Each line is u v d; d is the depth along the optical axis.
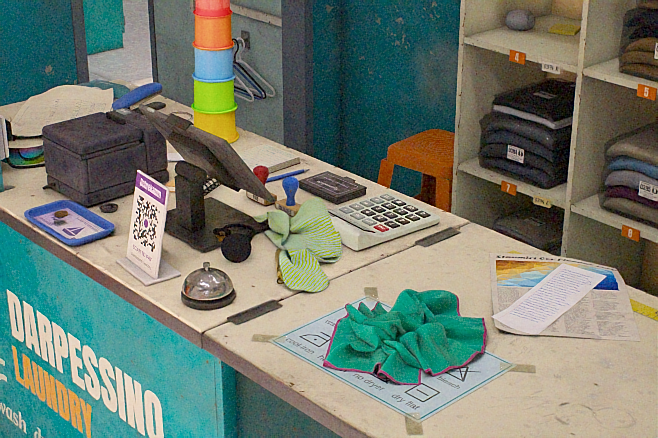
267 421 1.808
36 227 2.112
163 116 2.035
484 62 3.424
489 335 1.757
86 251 2.020
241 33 4.772
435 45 3.984
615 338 1.748
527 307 1.834
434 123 4.091
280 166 2.365
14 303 2.363
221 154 1.981
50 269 2.192
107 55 6.325
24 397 2.461
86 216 2.137
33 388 2.410
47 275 2.209
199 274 1.835
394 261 1.986
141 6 7.317
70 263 2.036
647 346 1.728
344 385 1.630
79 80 3.634
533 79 3.608
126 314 2.013
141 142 2.230
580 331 1.766
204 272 1.837
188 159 2.092
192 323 1.790
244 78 4.852
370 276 1.935
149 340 1.976
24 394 2.456
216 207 2.171
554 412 1.569
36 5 3.463
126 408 2.113
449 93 3.996
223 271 1.865
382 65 4.207
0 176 2.247
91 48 6.331
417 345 1.673
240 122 4.959
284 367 1.673
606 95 3.159
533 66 3.588
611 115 3.205
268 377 1.661
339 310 1.825
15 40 3.451
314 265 1.959
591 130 3.162
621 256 3.472
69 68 3.602
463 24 3.314
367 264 1.982
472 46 3.366
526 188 3.310
